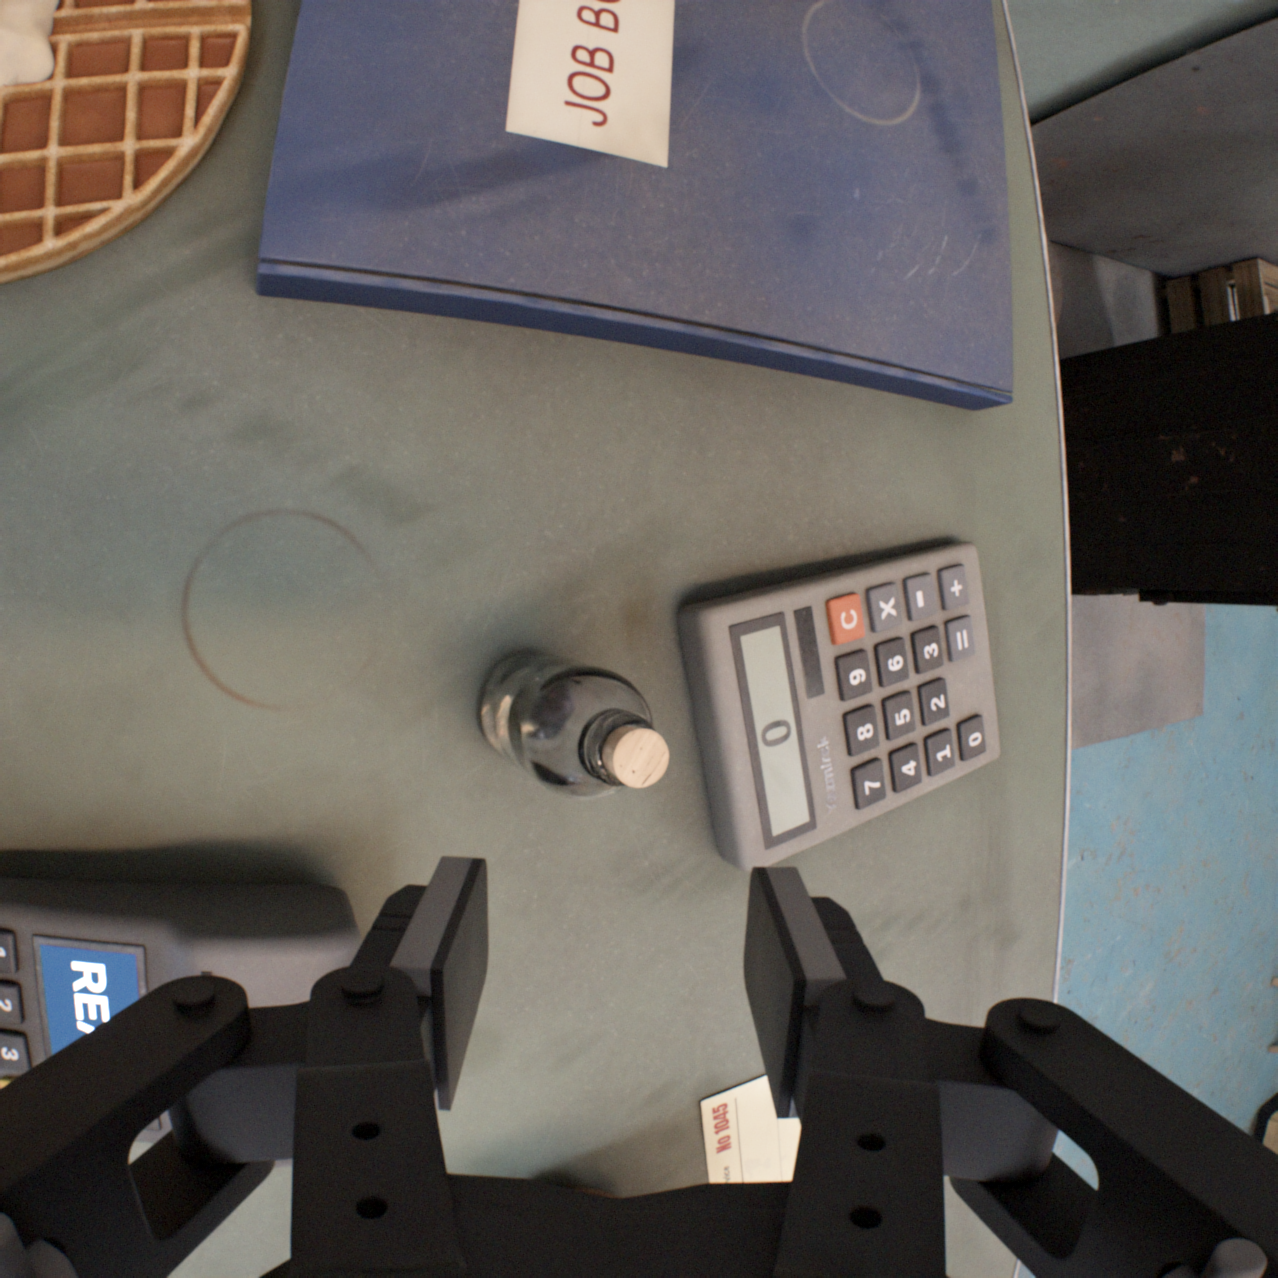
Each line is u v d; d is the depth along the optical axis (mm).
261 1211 276
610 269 290
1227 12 807
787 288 319
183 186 253
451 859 133
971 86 357
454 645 300
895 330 341
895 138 339
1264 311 1632
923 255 346
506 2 268
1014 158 402
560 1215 63
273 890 264
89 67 225
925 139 345
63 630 247
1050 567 419
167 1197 78
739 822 323
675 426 330
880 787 351
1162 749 1957
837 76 325
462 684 302
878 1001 93
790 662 328
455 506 298
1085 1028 88
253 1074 84
